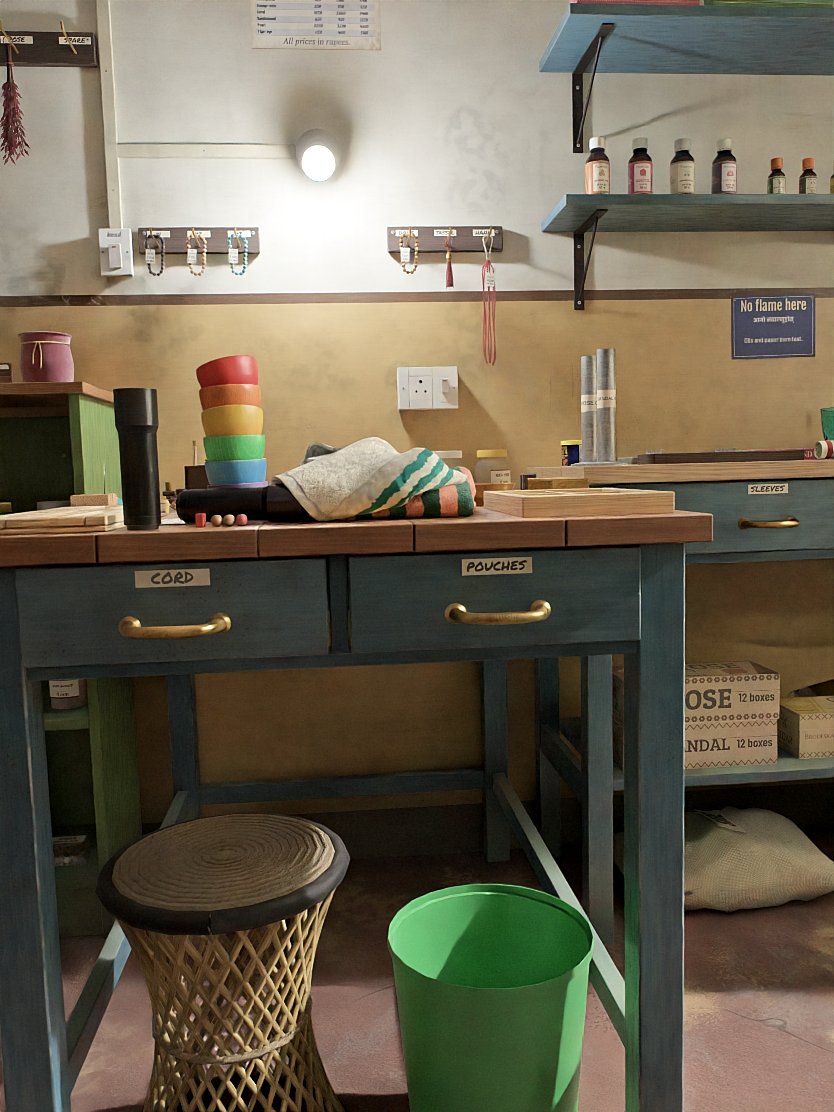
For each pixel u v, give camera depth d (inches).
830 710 65.80
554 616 35.24
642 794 36.88
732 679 63.46
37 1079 35.78
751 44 69.01
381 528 34.06
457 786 76.25
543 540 34.66
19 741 34.41
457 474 37.59
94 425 65.38
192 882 39.40
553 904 46.37
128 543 33.27
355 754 77.20
